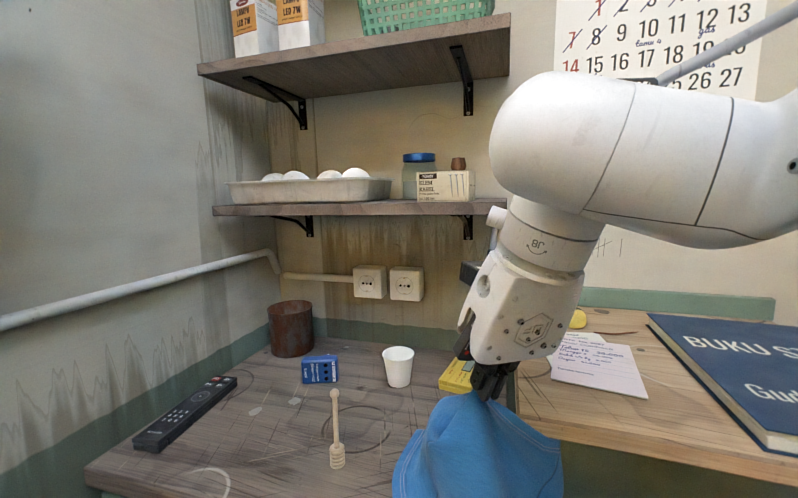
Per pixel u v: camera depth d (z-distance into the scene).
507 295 0.287
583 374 0.438
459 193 0.557
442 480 0.363
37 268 0.445
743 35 0.167
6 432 0.426
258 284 0.836
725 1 0.570
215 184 0.705
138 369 0.567
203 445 0.522
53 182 0.458
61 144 0.465
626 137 0.162
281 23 0.606
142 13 0.561
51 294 0.459
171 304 0.619
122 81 0.534
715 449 0.323
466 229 0.719
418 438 0.516
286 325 0.773
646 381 0.429
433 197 0.575
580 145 0.169
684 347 0.469
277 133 0.852
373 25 0.567
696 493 0.702
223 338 0.735
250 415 0.587
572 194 0.183
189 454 0.505
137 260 0.560
